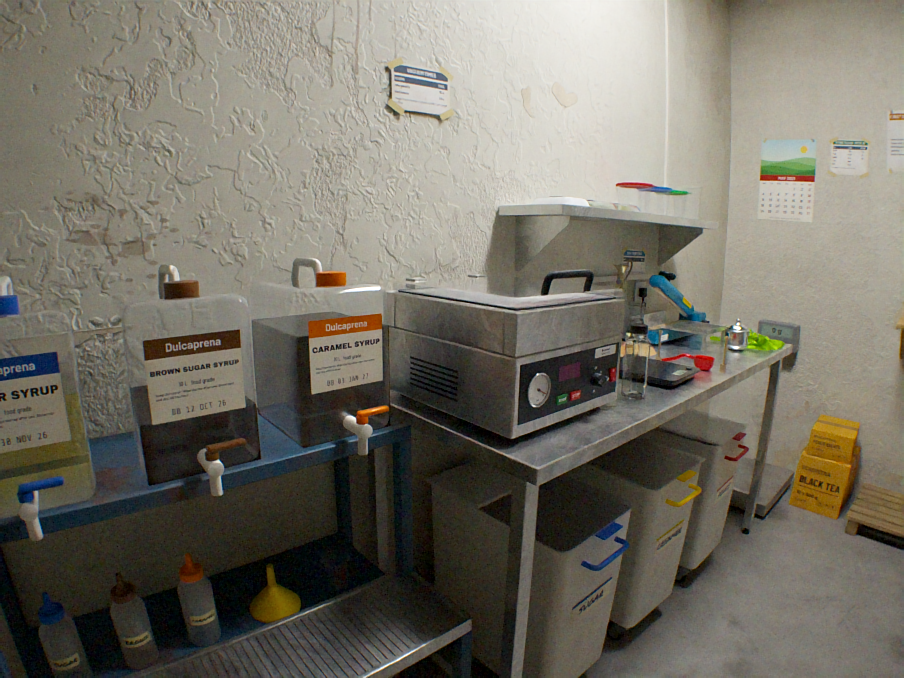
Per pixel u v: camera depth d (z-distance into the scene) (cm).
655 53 200.0
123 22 82.4
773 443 264.8
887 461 217.1
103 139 85.0
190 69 92.7
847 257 224.8
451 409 106.3
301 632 92.2
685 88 220.7
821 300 237.7
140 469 80.5
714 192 254.6
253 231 107.7
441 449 154.3
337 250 121.7
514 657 98.2
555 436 99.8
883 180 205.4
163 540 103.9
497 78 145.2
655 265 221.7
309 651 87.3
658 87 204.5
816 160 229.2
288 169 110.4
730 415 283.6
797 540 197.5
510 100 150.0
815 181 231.4
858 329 224.6
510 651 98.4
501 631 124.1
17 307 61.9
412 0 122.3
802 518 214.5
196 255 100.7
